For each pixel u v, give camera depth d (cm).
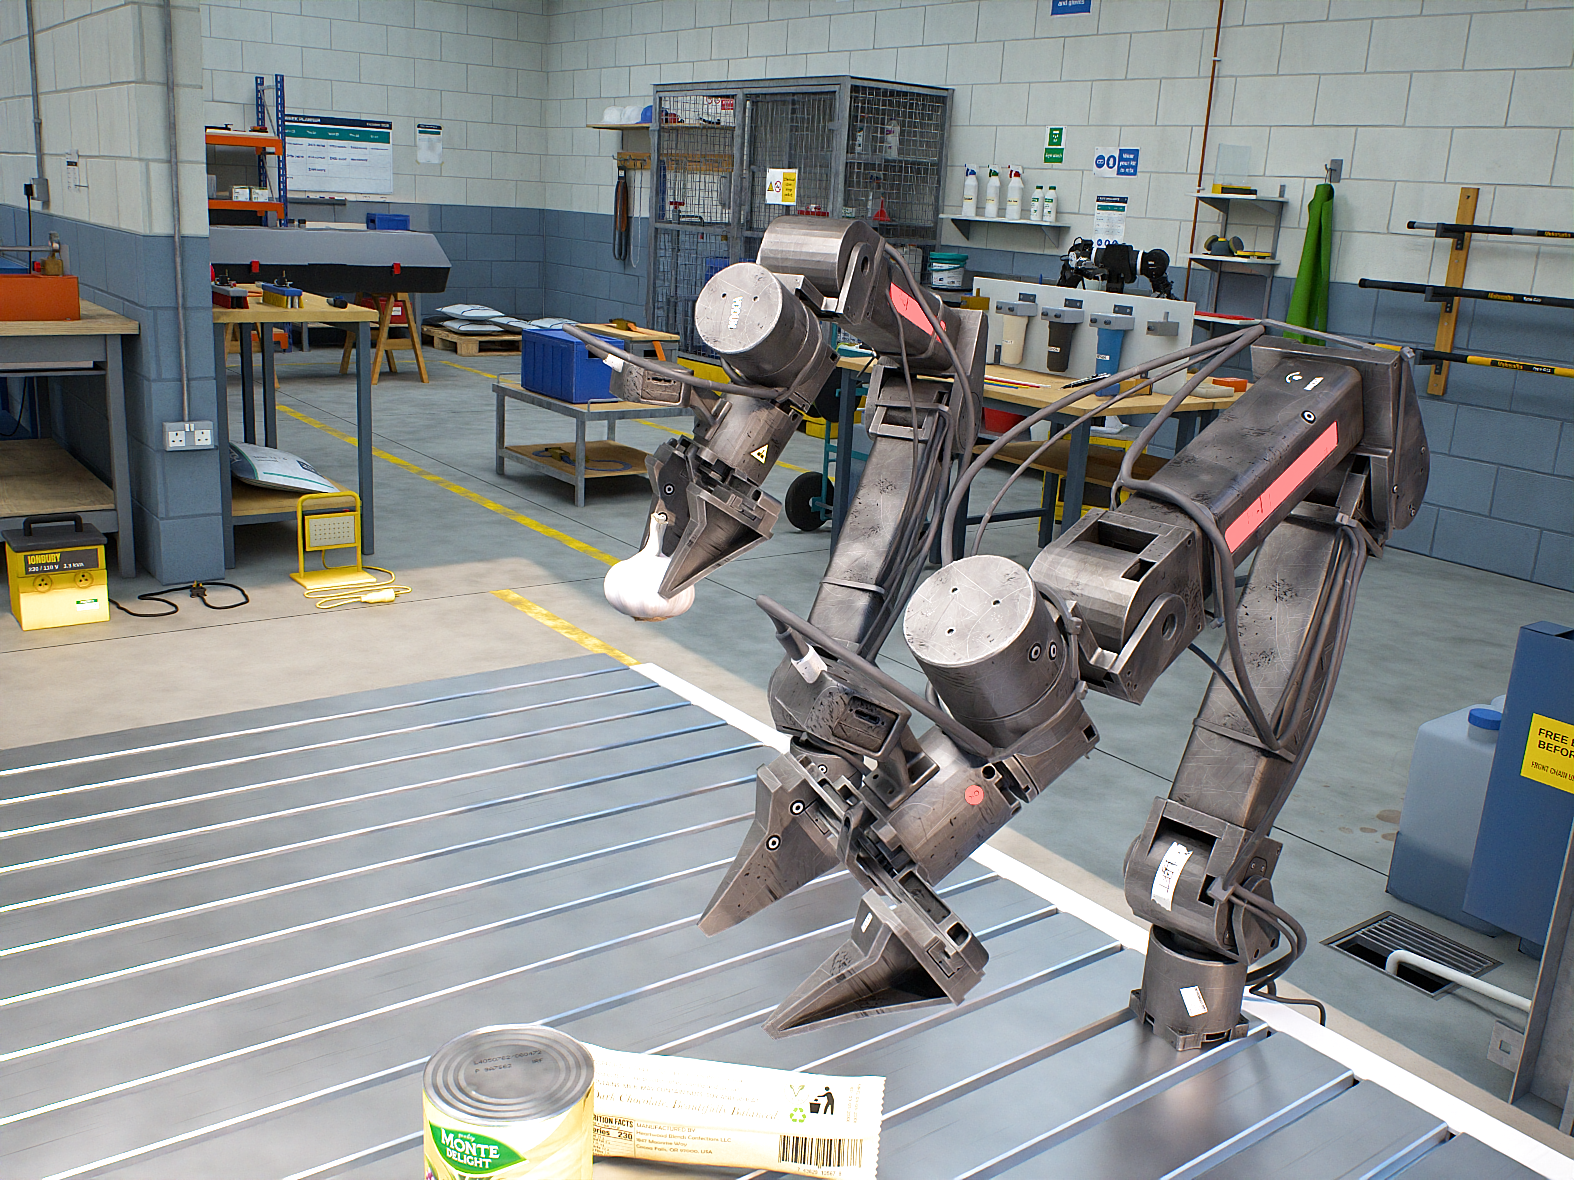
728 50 985.8
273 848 104.4
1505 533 589.2
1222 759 83.3
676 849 108.3
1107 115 730.1
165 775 116.3
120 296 467.5
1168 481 73.9
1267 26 650.2
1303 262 636.7
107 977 86.7
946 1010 88.8
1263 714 76.3
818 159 798.4
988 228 807.0
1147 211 717.2
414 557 518.1
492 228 1200.5
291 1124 74.2
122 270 461.1
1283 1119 80.6
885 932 59.4
